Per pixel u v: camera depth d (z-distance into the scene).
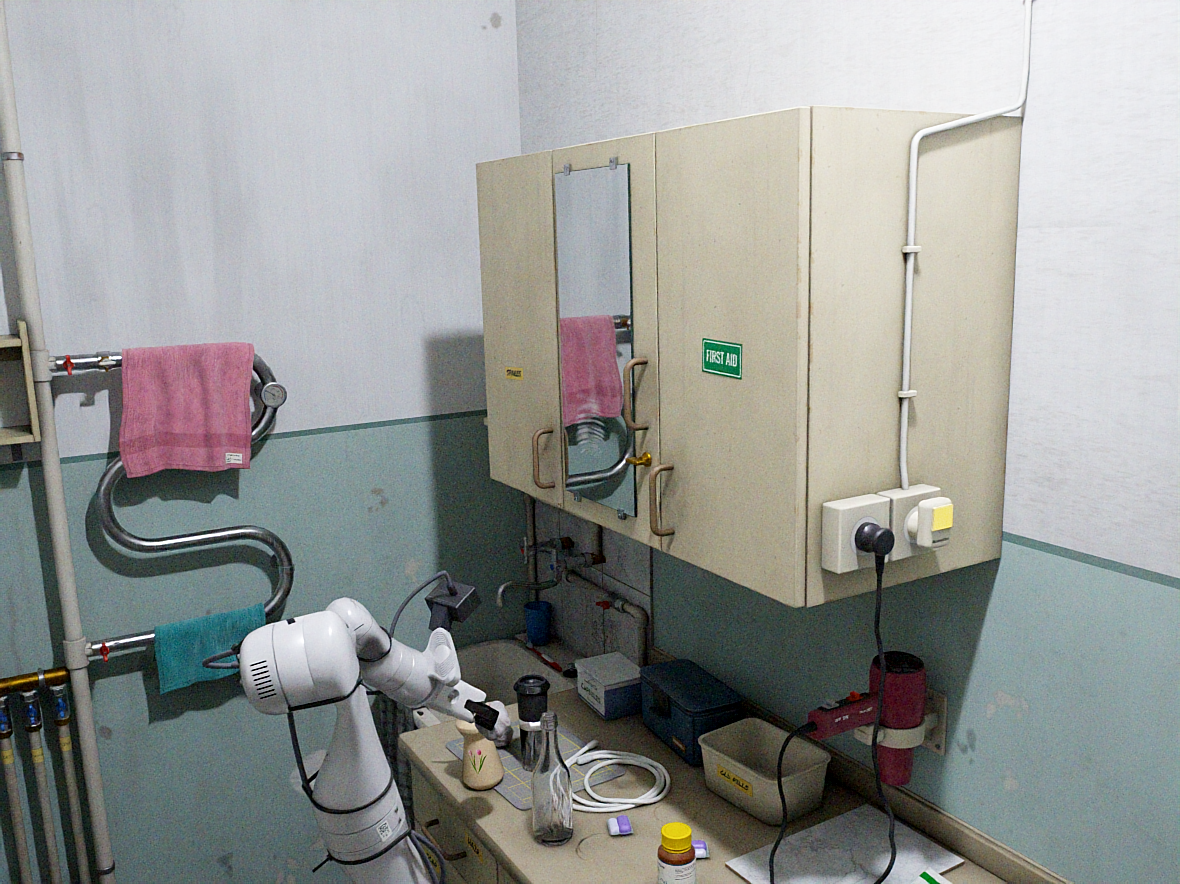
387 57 2.407
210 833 2.478
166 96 2.187
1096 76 1.282
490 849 1.700
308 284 2.397
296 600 2.497
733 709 1.904
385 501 2.572
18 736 2.232
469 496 2.684
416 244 2.511
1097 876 1.418
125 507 2.271
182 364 2.196
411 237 2.502
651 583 2.315
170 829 2.428
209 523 2.367
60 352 2.161
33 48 2.052
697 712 1.872
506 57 2.552
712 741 1.836
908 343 1.321
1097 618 1.372
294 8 2.288
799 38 1.719
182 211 2.238
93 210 2.151
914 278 1.322
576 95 2.347
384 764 1.141
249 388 2.267
